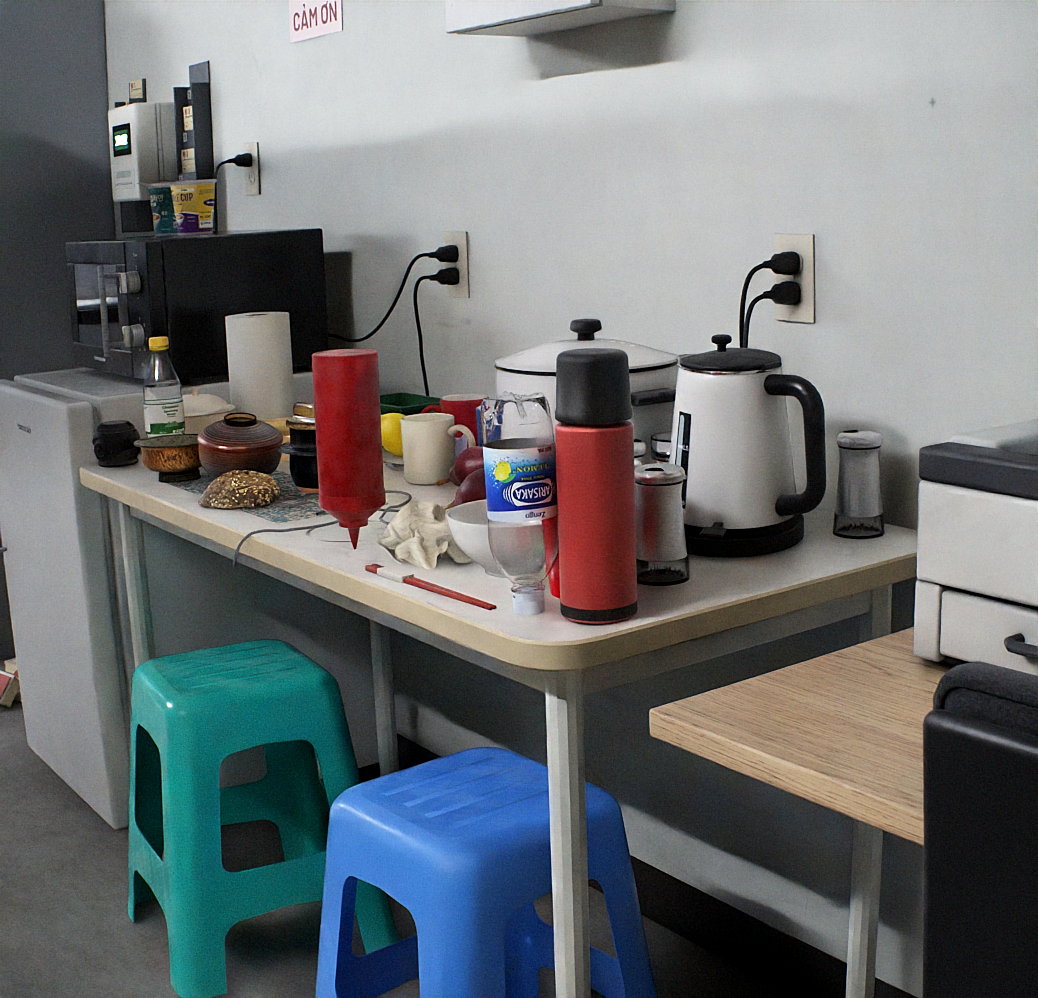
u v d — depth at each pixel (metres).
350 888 1.846
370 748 2.947
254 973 2.204
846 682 1.262
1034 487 1.170
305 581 1.897
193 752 2.103
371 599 1.614
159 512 2.110
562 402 1.398
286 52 2.910
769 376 1.642
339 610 2.857
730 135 1.933
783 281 1.892
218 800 2.124
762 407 1.645
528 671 1.504
